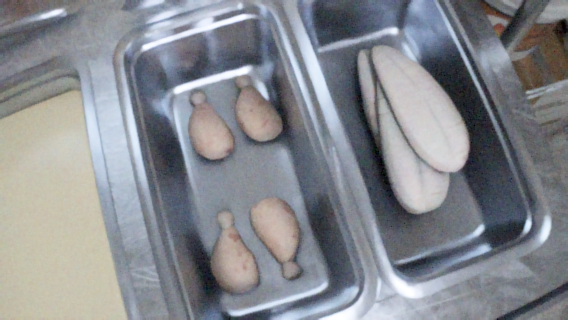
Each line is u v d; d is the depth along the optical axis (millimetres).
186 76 543
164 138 506
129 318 388
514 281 392
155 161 453
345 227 410
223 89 553
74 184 466
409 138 452
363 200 413
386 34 569
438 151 439
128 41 460
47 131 483
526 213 425
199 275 465
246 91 524
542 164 421
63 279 440
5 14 483
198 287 449
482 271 393
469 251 455
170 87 548
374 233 405
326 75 555
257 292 491
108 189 419
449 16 472
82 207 460
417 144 446
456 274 393
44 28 473
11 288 436
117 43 461
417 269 462
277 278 494
